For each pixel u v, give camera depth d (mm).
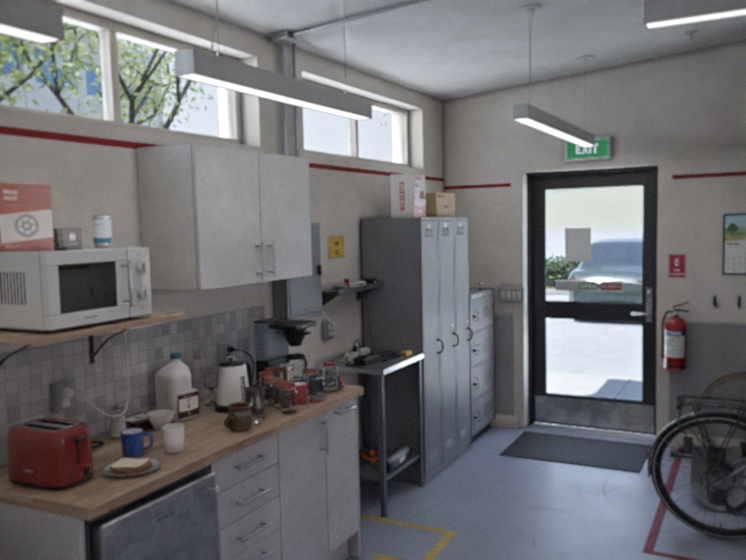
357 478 3939
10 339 2431
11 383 2755
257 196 3536
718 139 5498
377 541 4177
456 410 5547
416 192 5143
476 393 5947
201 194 3181
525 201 6257
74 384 3006
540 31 4569
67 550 2358
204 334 3700
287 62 4317
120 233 3208
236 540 3026
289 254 3786
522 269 6238
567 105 5964
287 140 4225
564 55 5246
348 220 4990
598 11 4281
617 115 5799
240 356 3961
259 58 4076
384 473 4490
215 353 3778
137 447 2777
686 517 4202
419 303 4962
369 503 4740
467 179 6392
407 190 5111
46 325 2452
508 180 6230
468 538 4191
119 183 3199
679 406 4088
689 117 5573
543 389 6442
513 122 6172
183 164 3173
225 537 2962
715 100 5487
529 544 4101
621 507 4599
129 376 3265
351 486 3882
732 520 4387
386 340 5097
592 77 5861
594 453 5636
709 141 5526
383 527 4365
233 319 3903
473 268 6433
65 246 2686
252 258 3509
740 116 5423
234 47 3882
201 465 2764
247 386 3463
